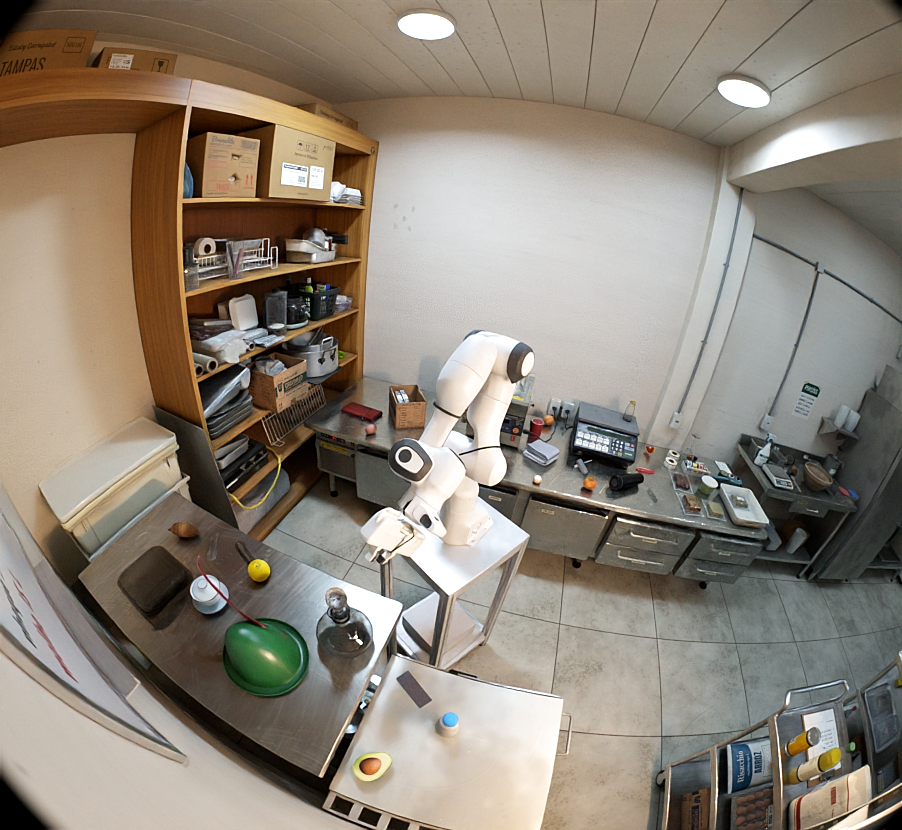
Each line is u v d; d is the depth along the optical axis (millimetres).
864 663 1078
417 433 2211
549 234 2149
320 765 487
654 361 2312
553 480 1961
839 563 1734
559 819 818
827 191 1245
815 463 2095
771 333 1953
